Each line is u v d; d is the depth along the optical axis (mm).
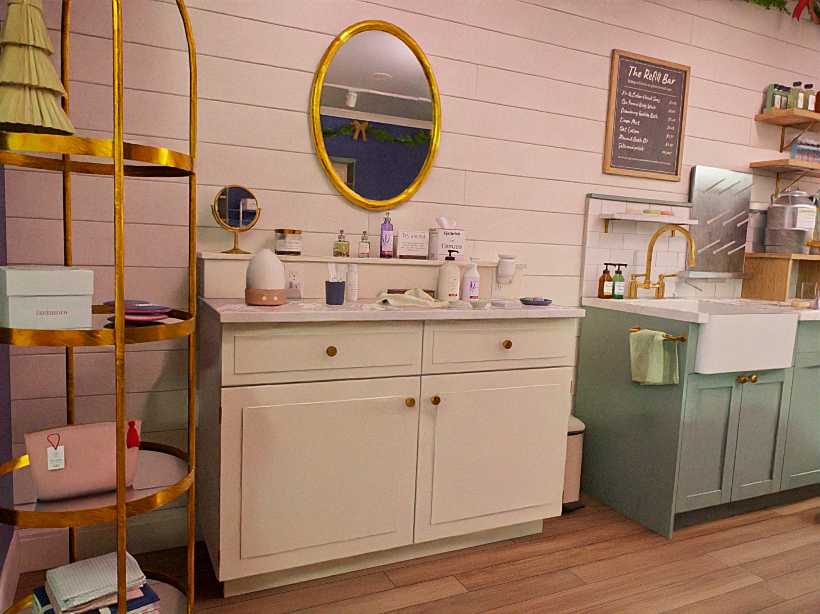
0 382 1742
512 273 2456
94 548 2070
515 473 2241
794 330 2547
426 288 2387
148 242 2040
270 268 1875
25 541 1977
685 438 2390
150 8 1961
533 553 2259
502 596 1972
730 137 3190
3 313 1109
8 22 1051
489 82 2530
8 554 1827
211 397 1897
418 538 2095
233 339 1743
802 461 2763
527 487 2273
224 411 1756
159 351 2096
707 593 2043
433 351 2029
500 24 2521
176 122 2034
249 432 1791
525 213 2686
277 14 2133
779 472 2684
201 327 2090
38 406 1957
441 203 2504
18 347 1914
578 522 2534
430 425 2063
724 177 3149
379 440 1981
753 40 3179
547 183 2718
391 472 2014
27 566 1988
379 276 2294
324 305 1983
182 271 2098
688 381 2359
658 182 3007
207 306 1889
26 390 1937
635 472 2570
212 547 1905
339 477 1934
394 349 1965
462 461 2132
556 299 2818
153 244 2048
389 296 2116
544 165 2700
